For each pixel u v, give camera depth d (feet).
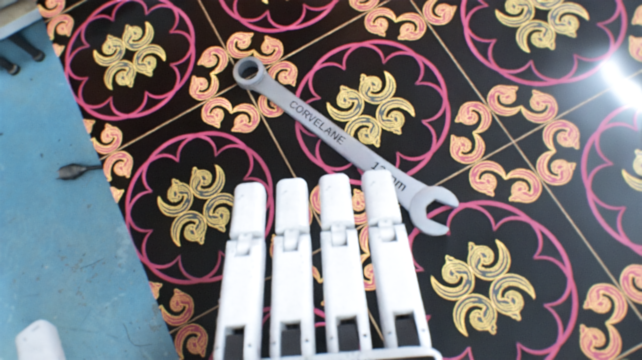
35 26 4.341
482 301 0.859
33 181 3.922
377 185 0.674
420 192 0.904
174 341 0.917
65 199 3.838
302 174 0.969
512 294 0.855
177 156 1.019
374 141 0.966
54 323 3.579
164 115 1.049
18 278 3.715
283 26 1.067
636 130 0.900
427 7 1.029
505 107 0.947
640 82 0.923
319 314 0.892
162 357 3.402
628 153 0.891
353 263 0.584
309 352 0.515
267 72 1.042
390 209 0.641
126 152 1.038
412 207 0.899
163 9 1.124
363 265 0.905
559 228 0.873
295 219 0.647
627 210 0.865
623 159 0.890
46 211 3.834
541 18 0.986
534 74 0.957
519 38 0.981
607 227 0.862
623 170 0.884
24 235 3.805
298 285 0.570
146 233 0.983
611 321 0.822
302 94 1.016
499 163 0.920
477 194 0.910
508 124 0.937
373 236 0.612
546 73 0.954
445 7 1.023
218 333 0.537
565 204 0.883
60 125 4.028
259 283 0.588
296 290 0.565
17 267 3.741
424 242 0.900
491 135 0.936
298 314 0.542
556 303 0.841
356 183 0.949
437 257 0.890
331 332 0.522
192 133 1.028
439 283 0.877
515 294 0.854
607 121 0.912
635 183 0.876
